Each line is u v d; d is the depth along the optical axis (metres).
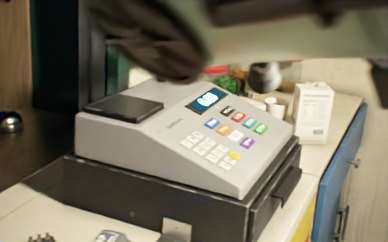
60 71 1.738
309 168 1.464
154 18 0.174
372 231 2.241
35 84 1.791
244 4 0.146
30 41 1.745
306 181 1.391
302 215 1.294
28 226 1.119
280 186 1.170
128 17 0.186
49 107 1.794
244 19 0.146
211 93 1.348
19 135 1.538
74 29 1.674
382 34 0.138
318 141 1.620
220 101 1.332
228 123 1.243
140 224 1.136
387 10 0.131
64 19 1.678
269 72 0.393
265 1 0.141
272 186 1.137
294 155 1.294
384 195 2.181
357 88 2.109
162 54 0.192
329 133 1.715
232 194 1.041
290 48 0.162
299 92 1.579
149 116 1.144
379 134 2.124
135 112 1.131
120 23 0.193
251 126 1.262
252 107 1.367
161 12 0.172
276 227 1.176
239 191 1.034
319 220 1.463
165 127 1.127
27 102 1.807
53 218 1.151
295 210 1.250
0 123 1.540
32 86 1.794
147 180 1.099
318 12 0.131
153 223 1.122
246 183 1.056
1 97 1.844
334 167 1.533
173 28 0.173
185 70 0.197
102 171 1.138
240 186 1.034
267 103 1.659
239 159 1.118
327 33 0.148
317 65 2.145
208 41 0.178
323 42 0.152
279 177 1.180
